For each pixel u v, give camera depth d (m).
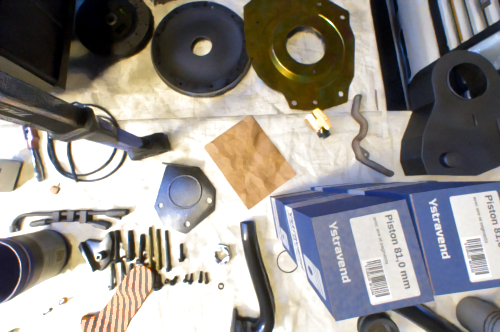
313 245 0.161
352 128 0.389
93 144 0.389
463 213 0.152
